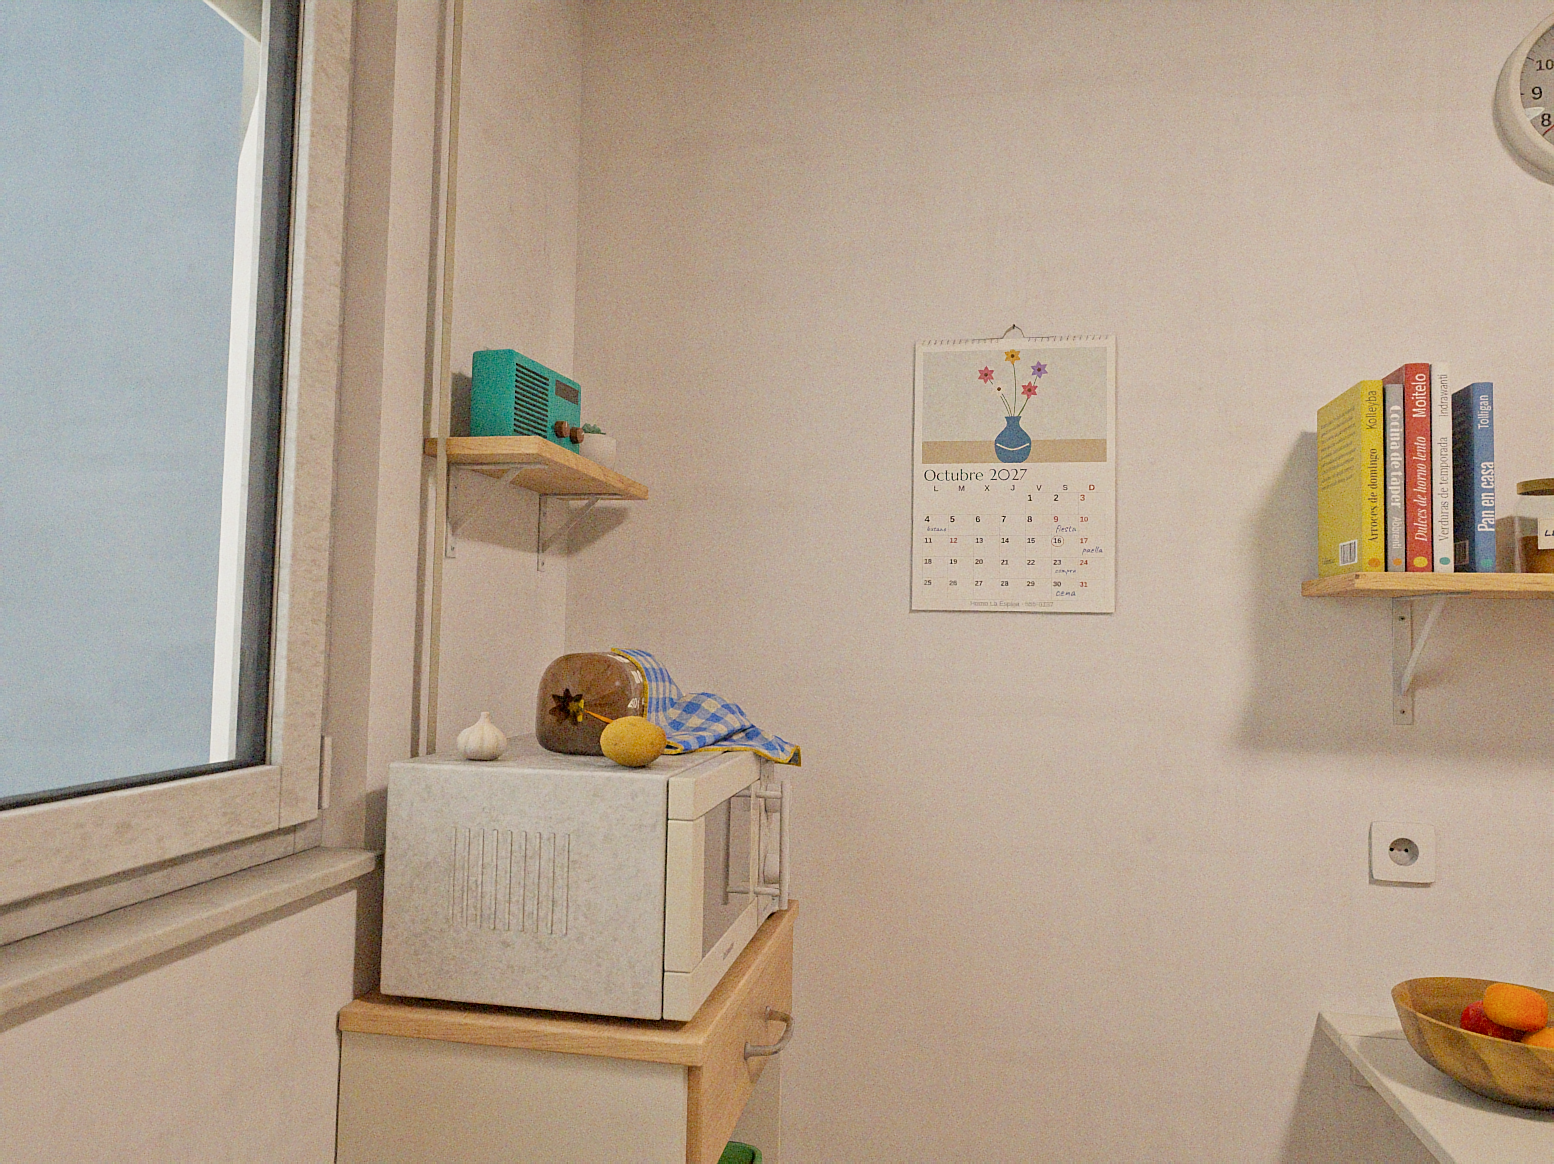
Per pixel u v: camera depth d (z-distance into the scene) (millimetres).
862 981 1632
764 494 1705
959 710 1627
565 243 1743
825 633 1673
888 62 1706
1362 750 1517
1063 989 1576
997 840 1606
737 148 1747
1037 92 1658
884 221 1693
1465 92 1540
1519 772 1477
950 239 1671
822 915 1650
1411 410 1331
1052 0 1661
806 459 1695
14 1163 756
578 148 1795
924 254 1677
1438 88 1547
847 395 1688
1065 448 1613
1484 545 1307
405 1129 1120
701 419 1732
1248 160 1592
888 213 1692
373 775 1202
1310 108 1579
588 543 1757
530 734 1493
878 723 1650
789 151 1729
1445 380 1325
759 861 1413
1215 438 1579
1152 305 1607
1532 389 1501
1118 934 1565
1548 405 1496
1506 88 1500
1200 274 1596
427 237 1308
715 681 1703
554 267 1699
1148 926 1558
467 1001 1121
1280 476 1558
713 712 1415
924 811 1629
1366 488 1341
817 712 1669
